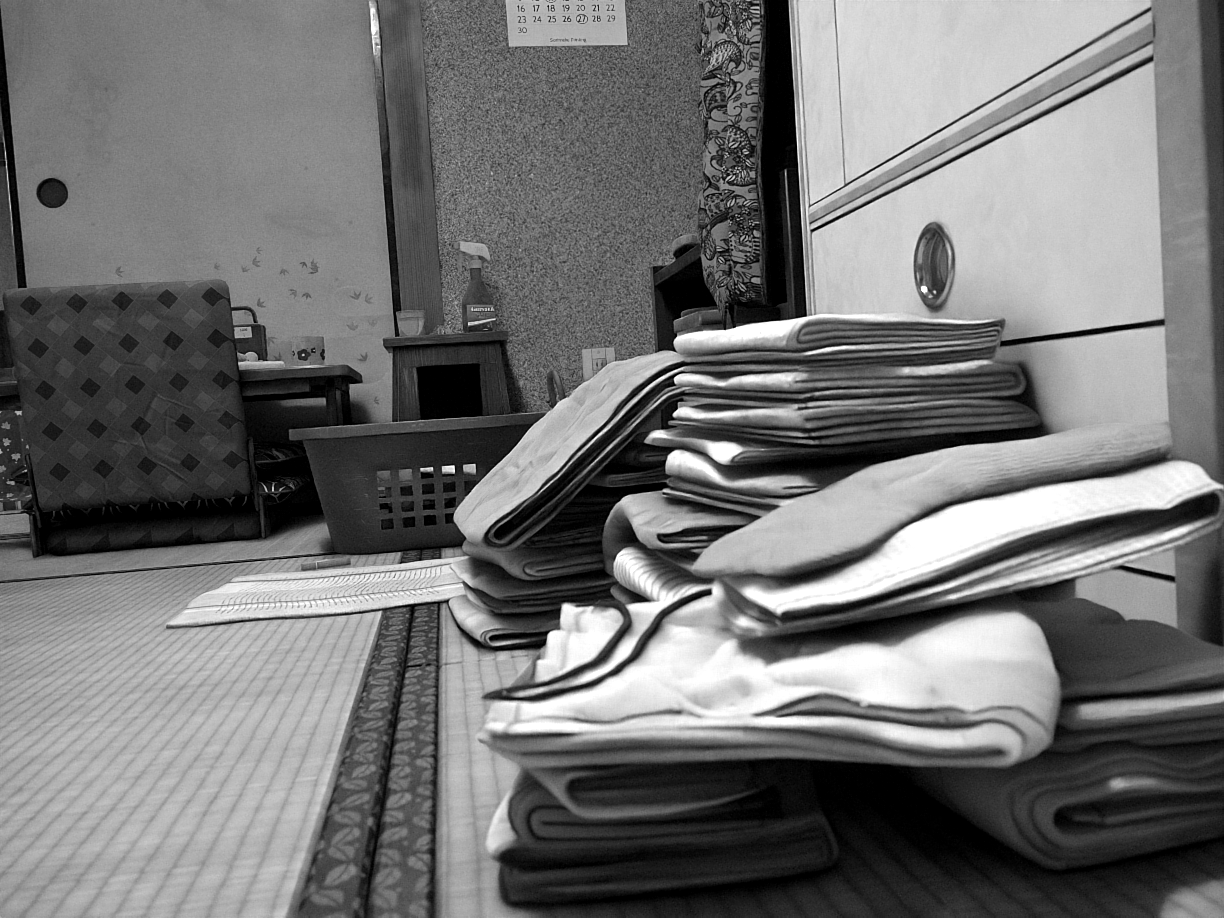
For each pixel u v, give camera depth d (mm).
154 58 2534
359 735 726
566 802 439
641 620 591
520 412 2693
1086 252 680
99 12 2510
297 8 2581
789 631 485
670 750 435
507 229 2671
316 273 2611
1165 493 487
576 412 1085
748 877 458
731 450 747
